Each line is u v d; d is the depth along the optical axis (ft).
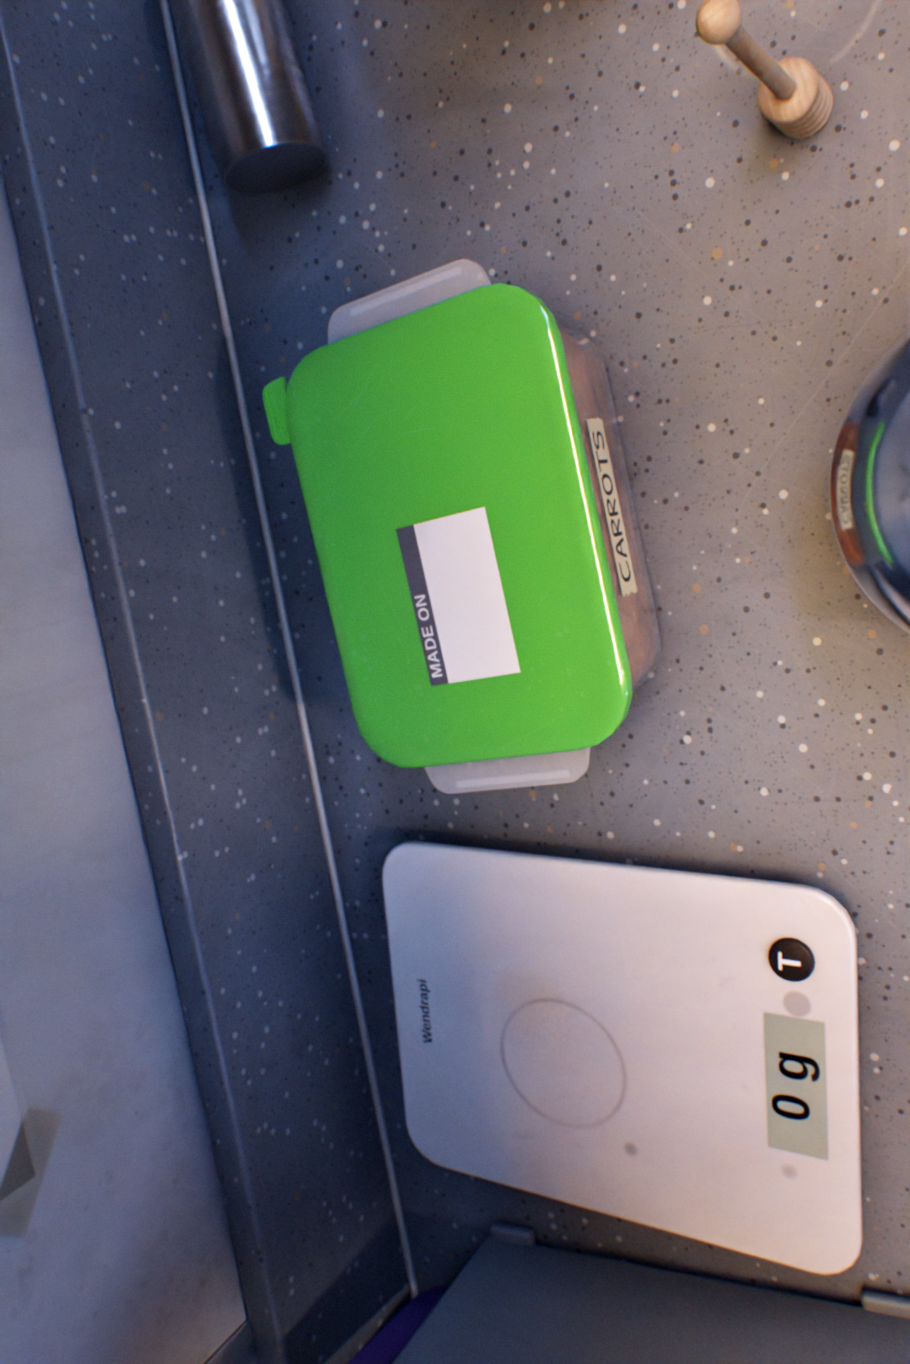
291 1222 1.712
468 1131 1.756
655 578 1.484
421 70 1.510
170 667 1.594
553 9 1.404
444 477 1.337
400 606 1.405
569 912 1.583
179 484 1.640
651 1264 1.702
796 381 1.345
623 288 1.429
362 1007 1.890
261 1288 1.668
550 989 1.623
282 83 1.496
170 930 1.614
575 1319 1.592
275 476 1.769
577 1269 1.698
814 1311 1.520
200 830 1.617
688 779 1.516
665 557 1.471
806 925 1.411
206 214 1.725
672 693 1.503
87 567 1.584
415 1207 1.926
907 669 1.345
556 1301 1.636
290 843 1.785
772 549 1.398
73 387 1.499
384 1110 1.918
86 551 1.548
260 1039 1.687
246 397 1.767
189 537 1.649
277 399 1.439
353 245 1.616
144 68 1.651
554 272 1.471
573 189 1.436
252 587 1.759
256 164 1.530
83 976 1.518
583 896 1.567
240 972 1.663
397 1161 1.926
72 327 1.494
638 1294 1.618
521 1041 1.670
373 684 1.451
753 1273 1.615
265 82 1.486
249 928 1.687
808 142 1.287
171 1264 1.607
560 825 1.631
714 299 1.374
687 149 1.356
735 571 1.428
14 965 1.428
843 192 1.279
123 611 1.536
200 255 1.721
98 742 1.574
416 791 1.750
